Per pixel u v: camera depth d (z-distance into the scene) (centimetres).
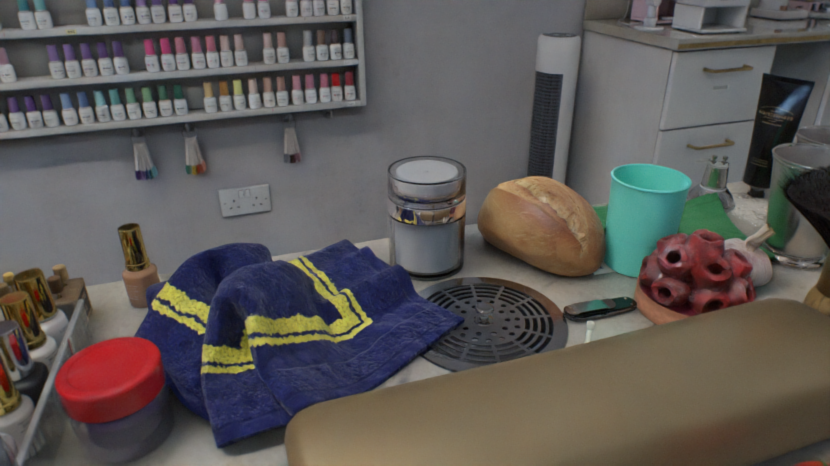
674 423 33.8
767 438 36.0
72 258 164.2
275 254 184.5
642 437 33.0
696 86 156.8
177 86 148.6
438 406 33.7
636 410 33.9
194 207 169.5
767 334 39.6
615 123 178.1
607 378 36.0
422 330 49.7
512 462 30.9
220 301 42.2
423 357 47.5
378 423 32.5
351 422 32.6
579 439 32.3
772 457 37.1
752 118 168.6
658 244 53.3
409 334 49.1
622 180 60.3
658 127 160.8
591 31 182.5
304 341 44.6
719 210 70.9
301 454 31.0
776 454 37.1
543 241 56.5
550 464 31.3
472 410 33.5
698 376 36.1
